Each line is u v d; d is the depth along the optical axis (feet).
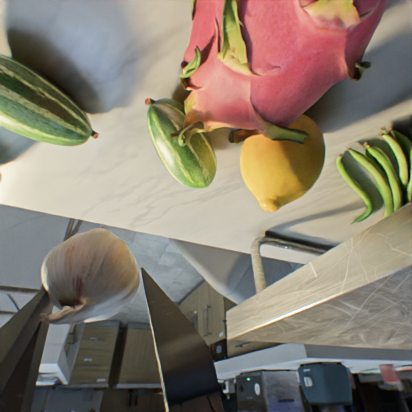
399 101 0.565
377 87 0.538
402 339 0.888
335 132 0.629
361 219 0.913
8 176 0.731
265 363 4.332
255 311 0.705
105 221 0.925
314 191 0.810
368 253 0.432
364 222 0.963
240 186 0.785
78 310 0.361
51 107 0.463
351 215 0.924
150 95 0.544
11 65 0.424
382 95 0.552
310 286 0.537
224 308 6.513
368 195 0.810
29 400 0.359
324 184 0.784
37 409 11.403
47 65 0.491
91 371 11.565
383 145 0.664
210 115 0.403
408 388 10.781
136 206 0.856
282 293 0.617
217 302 6.942
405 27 0.449
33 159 0.681
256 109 0.327
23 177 0.736
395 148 0.619
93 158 0.683
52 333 3.723
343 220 0.949
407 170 0.678
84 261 0.378
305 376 4.007
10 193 0.791
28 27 0.440
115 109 0.568
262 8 0.242
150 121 0.502
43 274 0.384
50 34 0.449
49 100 0.459
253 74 0.279
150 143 0.646
